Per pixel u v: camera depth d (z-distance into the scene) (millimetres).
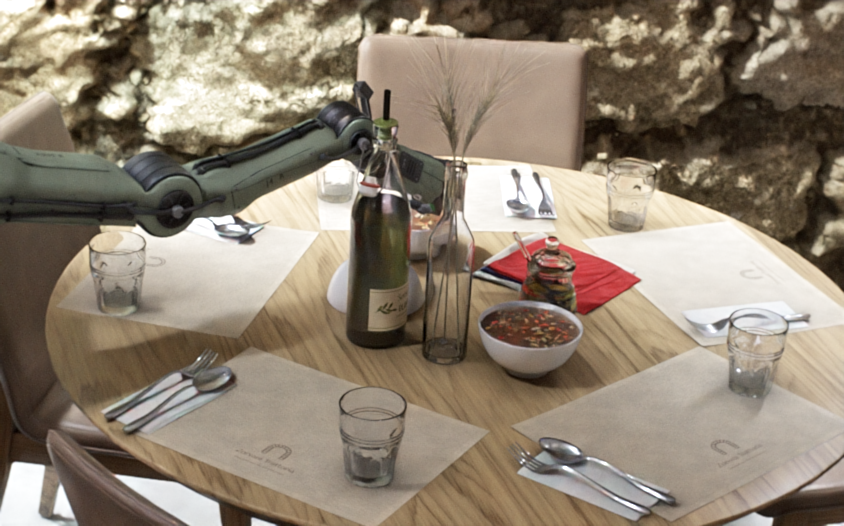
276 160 2312
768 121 3733
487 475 2127
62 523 3296
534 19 3600
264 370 2329
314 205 2827
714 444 2222
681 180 3736
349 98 3529
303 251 2667
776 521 2740
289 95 3537
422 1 3508
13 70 3435
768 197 3778
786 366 2422
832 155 3789
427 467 2136
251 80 3538
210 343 2389
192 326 2430
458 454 2166
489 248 2716
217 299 2508
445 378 2338
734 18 3644
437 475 2120
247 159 2298
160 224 2222
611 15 3581
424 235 2606
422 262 2658
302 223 2761
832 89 3680
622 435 2230
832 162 3786
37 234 2868
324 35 3493
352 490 2080
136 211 2184
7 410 2786
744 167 3759
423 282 2596
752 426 2268
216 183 2265
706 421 2273
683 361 2418
